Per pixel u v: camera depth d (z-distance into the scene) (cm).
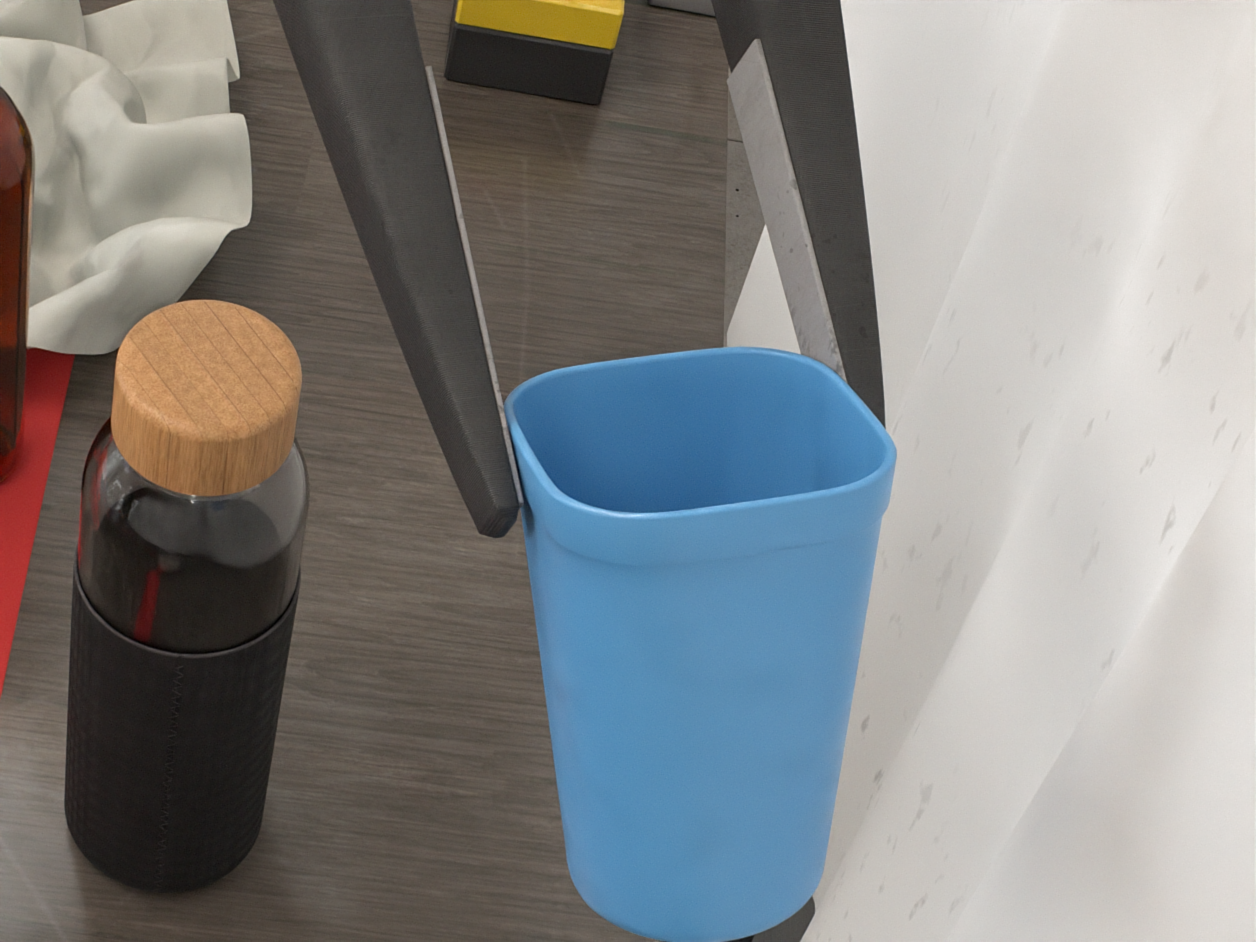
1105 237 65.6
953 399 74.2
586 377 49.3
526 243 106.0
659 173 110.2
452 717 90.5
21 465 93.7
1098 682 60.4
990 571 67.9
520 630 93.5
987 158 80.1
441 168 47.8
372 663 91.3
